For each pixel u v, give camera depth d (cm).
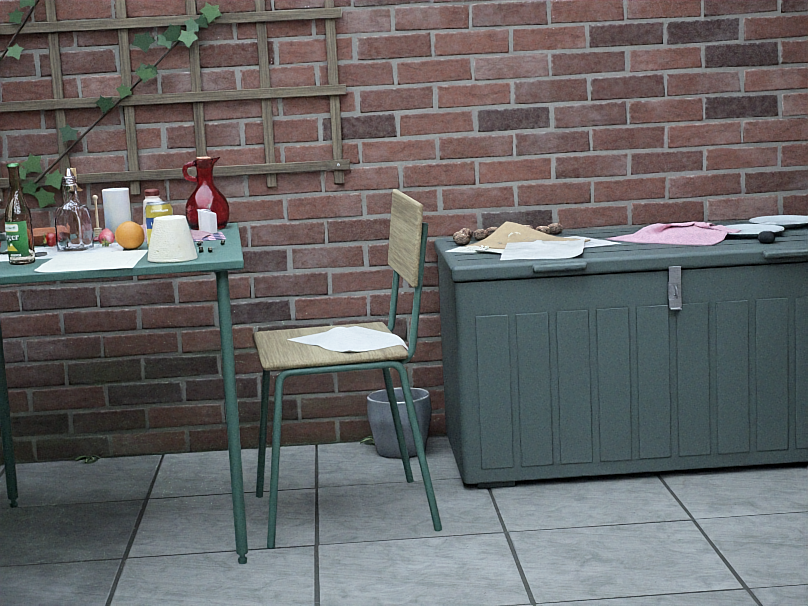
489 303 377.3
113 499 395.2
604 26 422.5
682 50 425.2
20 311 426.7
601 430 384.6
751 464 389.3
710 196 433.4
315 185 425.4
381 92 422.0
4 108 413.9
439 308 433.9
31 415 431.4
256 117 421.2
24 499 399.1
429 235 430.1
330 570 334.1
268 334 377.8
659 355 382.0
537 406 382.4
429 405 420.7
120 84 417.0
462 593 316.6
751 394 385.8
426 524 362.4
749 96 428.8
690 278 379.4
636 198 432.0
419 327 434.5
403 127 424.1
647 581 318.1
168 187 423.1
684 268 380.5
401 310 433.3
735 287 380.5
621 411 384.0
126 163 421.2
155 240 326.1
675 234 402.1
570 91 425.3
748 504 365.2
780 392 385.8
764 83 428.2
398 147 425.1
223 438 436.7
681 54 425.4
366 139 424.2
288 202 425.7
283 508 380.2
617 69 425.1
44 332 428.0
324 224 427.7
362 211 427.7
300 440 438.5
